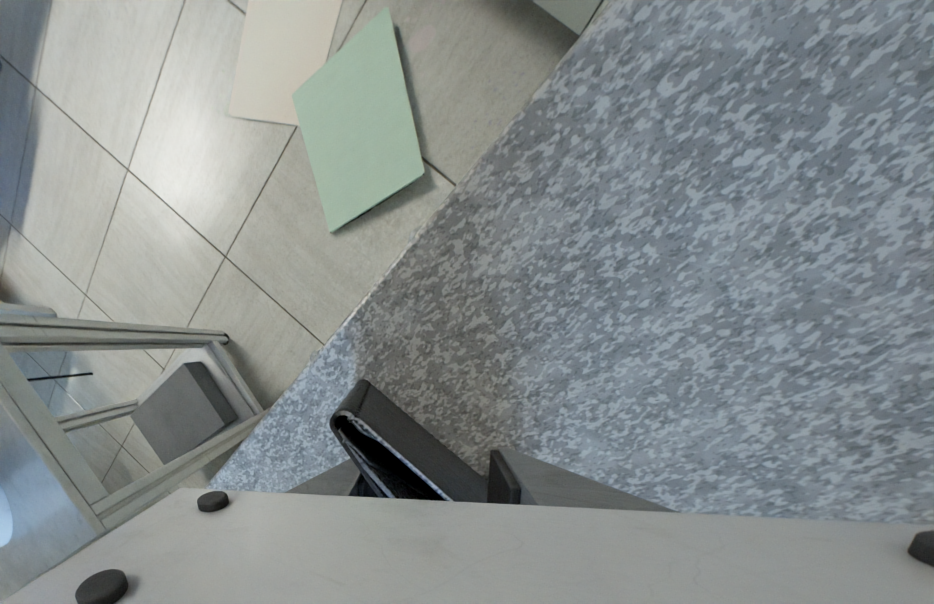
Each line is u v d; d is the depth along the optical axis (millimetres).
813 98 94
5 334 447
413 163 737
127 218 1096
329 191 830
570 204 119
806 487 120
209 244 1016
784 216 102
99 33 940
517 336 138
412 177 746
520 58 650
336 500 53
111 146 1036
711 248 110
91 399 1449
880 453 110
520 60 651
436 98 715
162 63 903
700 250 111
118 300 1219
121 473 1533
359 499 52
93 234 1168
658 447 132
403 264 145
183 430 994
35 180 1189
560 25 618
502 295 135
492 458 101
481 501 112
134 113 975
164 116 945
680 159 107
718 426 123
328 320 952
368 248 855
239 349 1092
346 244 872
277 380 1075
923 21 85
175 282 1104
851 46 89
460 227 134
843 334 105
